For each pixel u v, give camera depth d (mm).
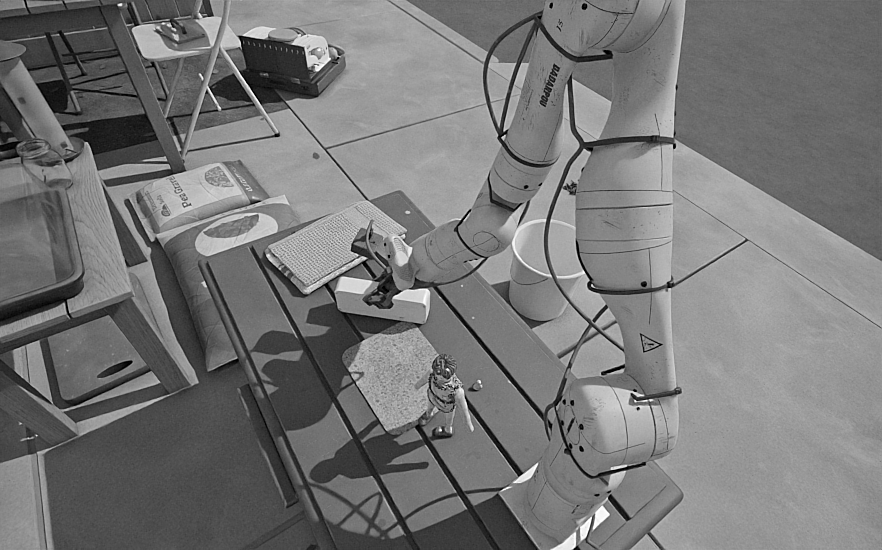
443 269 747
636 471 762
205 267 1008
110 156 2150
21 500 1174
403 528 690
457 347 902
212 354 1430
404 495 714
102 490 1201
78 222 1204
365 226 1079
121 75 2665
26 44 2555
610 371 539
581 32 420
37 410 1165
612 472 487
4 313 978
